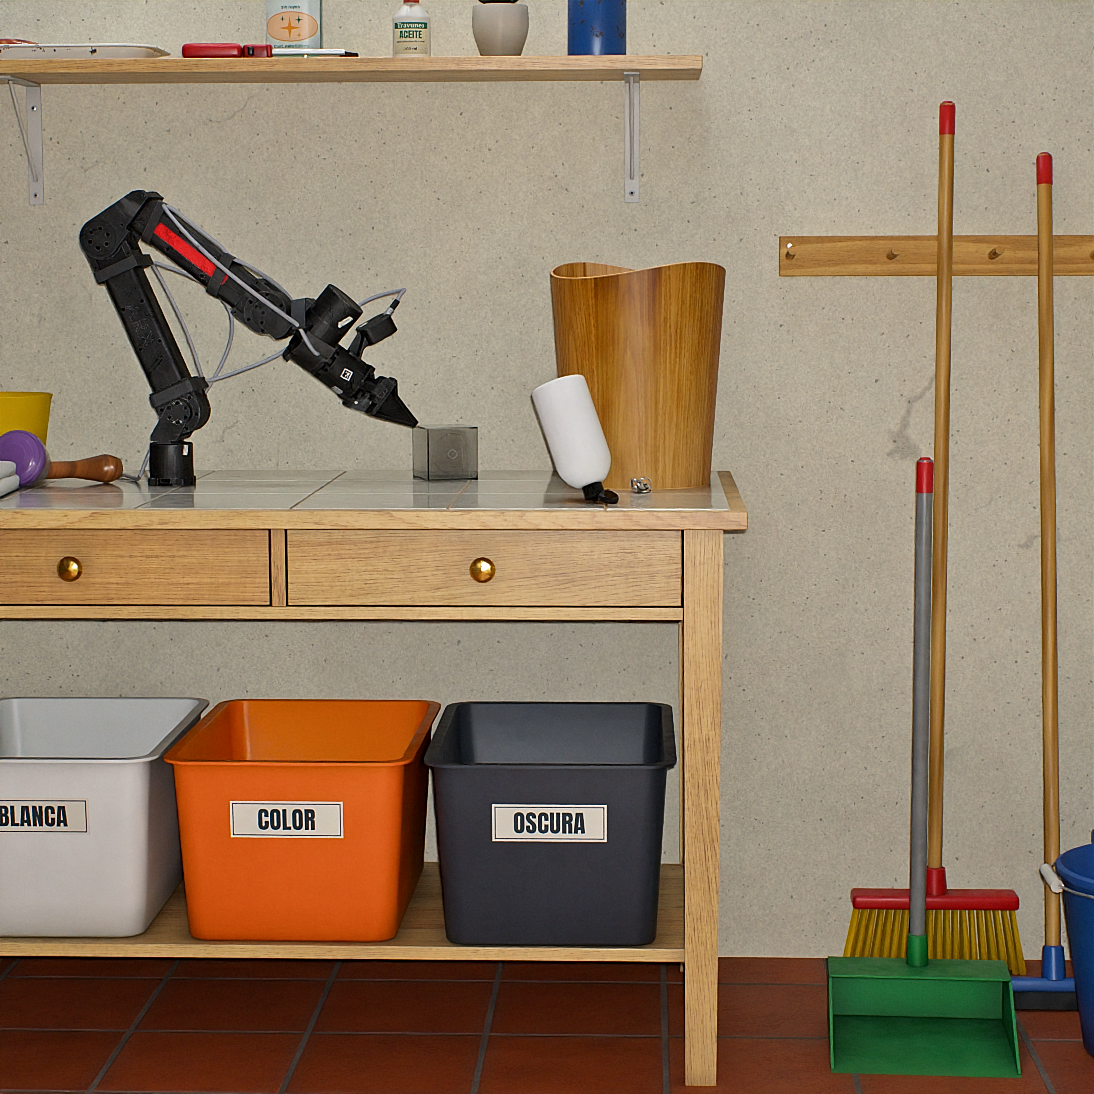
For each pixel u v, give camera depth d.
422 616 3.057
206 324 3.615
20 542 3.067
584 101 3.553
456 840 3.131
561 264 3.583
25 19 3.573
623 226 3.572
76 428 3.642
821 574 3.621
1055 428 3.581
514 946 3.155
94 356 3.628
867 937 3.602
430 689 3.667
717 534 3.024
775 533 3.617
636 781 3.107
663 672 3.649
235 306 3.316
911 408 3.587
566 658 3.653
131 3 3.564
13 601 3.077
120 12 3.566
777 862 3.676
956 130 3.536
